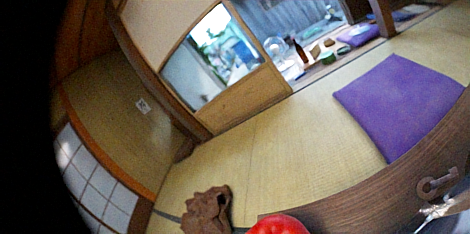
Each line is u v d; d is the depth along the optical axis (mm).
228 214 504
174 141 1707
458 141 72
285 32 4366
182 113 1147
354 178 390
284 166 605
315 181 466
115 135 824
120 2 484
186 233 369
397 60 597
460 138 71
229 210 524
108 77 902
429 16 703
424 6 834
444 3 615
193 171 1005
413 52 608
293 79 1282
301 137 693
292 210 151
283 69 1612
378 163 375
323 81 973
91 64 600
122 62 1188
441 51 447
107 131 724
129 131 1054
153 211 760
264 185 569
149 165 1124
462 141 67
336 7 3943
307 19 4163
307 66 1260
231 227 433
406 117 373
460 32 365
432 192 63
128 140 989
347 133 553
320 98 849
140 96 1414
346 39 1209
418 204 68
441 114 275
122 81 1145
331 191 400
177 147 1705
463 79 271
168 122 1761
